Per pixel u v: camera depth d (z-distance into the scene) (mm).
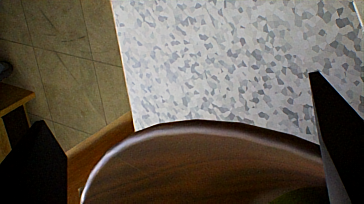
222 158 215
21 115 1849
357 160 70
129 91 302
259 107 252
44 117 1821
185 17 255
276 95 244
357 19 205
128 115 720
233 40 244
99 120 1643
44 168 93
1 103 1750
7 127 1815
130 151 216
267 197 257
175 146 208
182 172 235
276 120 250
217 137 184
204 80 265
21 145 91
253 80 248
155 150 214
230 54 249
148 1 264
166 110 291
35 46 1673
